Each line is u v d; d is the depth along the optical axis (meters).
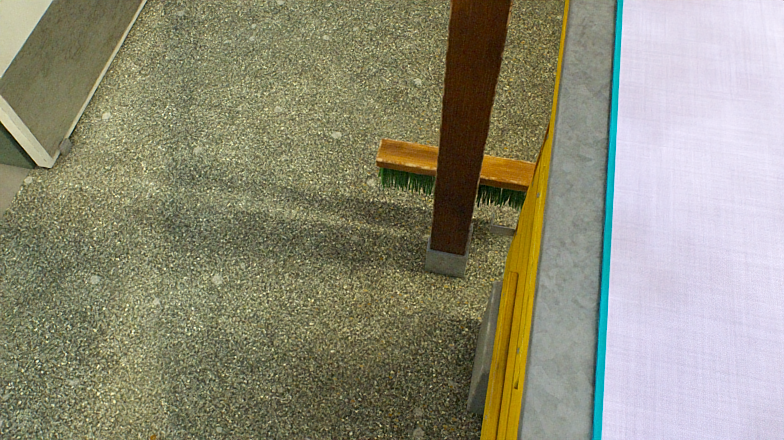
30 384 1.406
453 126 1.041
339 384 1.384
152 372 1.410
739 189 0.466
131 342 1.446
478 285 1.488
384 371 1.395
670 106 0.505
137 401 1.380
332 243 1.553
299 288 1.498
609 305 0.426
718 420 0.387
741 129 0.492
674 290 0.429
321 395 1.374
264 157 1.685
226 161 1.682
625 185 0.471
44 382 1.407
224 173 1.664
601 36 0.549
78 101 1.730
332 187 1.632
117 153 1.706
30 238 1.586
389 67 1.825
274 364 1.411
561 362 0.412
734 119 0.497
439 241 1.384
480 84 0.944
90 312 1.485
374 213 1.591
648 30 0.546
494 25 0.844
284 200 1.618
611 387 0.399
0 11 1.409
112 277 1.527
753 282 0.430
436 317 1.452
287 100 1.777
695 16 0.552
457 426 1.334
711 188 0.467
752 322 0.417
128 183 1.658
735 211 0.457
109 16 1.797
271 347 1.430
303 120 1.741
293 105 1.768
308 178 1.648
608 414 0.391
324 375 1.395
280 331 1.448
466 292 1.480
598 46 0.544
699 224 0.453
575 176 0.481
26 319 1.481
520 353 0.534
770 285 0.429
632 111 0.504
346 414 1.353
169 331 1.456
